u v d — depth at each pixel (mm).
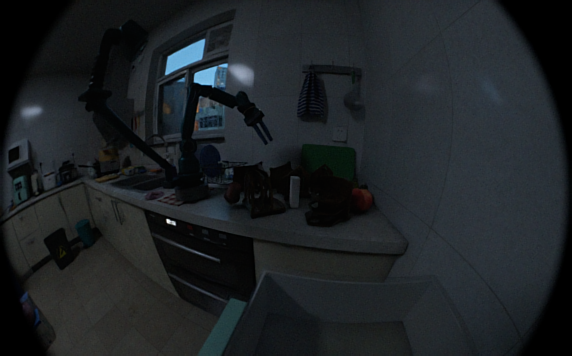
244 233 399
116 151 1032
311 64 660
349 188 404
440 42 119
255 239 426
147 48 823
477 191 122
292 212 477
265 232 382
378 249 330
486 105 76
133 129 1145
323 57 681
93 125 1115
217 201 536
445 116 186
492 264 68
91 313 312
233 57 772
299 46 683
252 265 471
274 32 673
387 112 467
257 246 433
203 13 657
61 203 562
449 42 95
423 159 280
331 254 389
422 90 244
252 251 464
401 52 284
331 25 591
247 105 542
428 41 153
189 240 502
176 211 442
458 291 119
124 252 856
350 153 804
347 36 599
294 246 405
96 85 93
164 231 533
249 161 968
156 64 957
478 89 82
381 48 409
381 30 356
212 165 860
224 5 619
